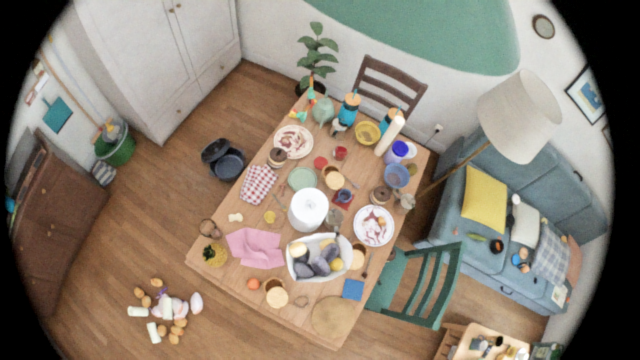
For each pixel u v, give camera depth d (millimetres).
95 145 1743
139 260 1711
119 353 1398
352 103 1209
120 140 1775
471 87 1540
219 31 1885
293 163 1290
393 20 212
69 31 904
